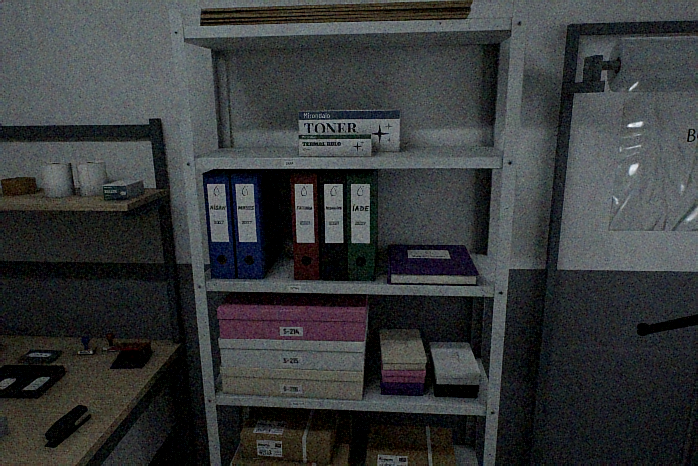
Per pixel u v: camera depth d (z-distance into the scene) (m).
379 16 1.267
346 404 1.556
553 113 1.617
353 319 1.497
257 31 1.304
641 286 1.732
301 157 1.389
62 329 1.980
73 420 1.393
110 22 1.670
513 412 1.896
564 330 1.797
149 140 1.758
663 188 1.645
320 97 1.670
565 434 1.899
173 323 1.883
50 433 1.334
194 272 1.487
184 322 1.925
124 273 1.895
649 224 1.678
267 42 1.436
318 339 1.525
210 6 1.629
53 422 1.439
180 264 1.866
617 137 1.618
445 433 1.842
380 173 1.715
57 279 1.927
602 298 1.755
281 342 1.534
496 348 1.462
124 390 1.595
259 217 1.461
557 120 1.621
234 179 1.437
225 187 1.446
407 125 1.667
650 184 1.645
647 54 1.550
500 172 1.679
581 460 1.921
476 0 1.555
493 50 1.573
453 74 1.615
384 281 1.476
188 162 1.404
